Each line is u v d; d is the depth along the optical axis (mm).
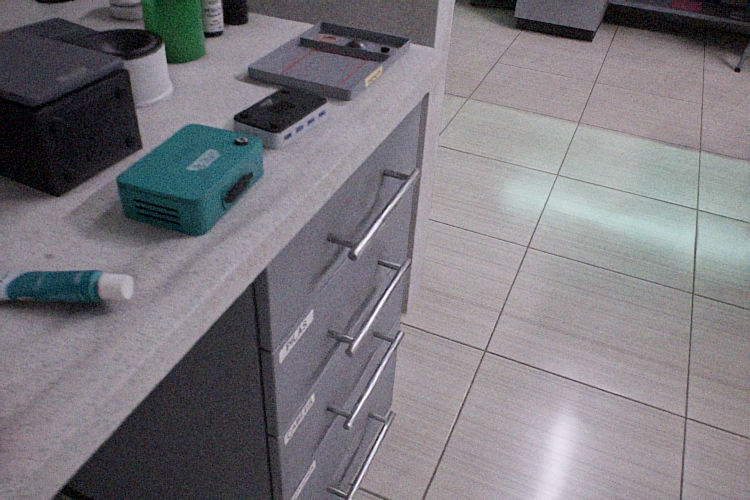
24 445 351
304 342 739
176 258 486
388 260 972
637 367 1503
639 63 3084
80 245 493
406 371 1465
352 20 1242
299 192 566
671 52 3231
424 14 1177
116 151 586
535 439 1330
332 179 608
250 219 530
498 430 1345
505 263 1796
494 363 1495
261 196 558
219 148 552
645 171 2246
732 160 2343
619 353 1537
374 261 906
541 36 3325
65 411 370
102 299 442
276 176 586
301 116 640
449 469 1265
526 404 1403
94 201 541
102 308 439
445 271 1756
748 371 1507
